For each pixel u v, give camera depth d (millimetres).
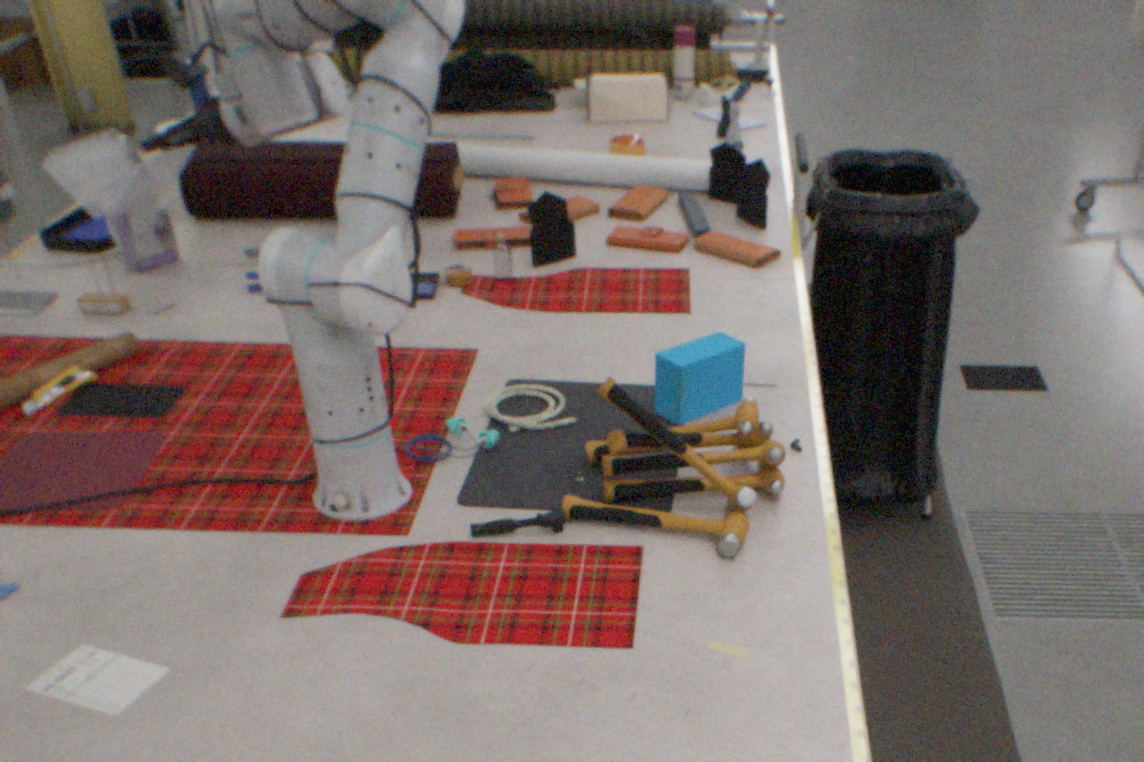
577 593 1818
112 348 2376
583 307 2673
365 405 1878
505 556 1893
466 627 1746
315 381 1838
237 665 1670
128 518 1956
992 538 3672
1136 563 3573
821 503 2040
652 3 4314
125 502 1989
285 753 1533
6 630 1721
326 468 1937
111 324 2546
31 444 2132
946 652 3209
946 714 3011
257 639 1717
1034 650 3232
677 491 2022
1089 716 3024
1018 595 3455
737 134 3649
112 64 6520
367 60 1689
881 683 3102
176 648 1697
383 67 1676
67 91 6594
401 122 1694
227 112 2052
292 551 1895
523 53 4088
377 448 1931
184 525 1943
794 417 2285
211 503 1998
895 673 3135
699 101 4043
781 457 1990
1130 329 4910
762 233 3067
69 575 1830
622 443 1934
